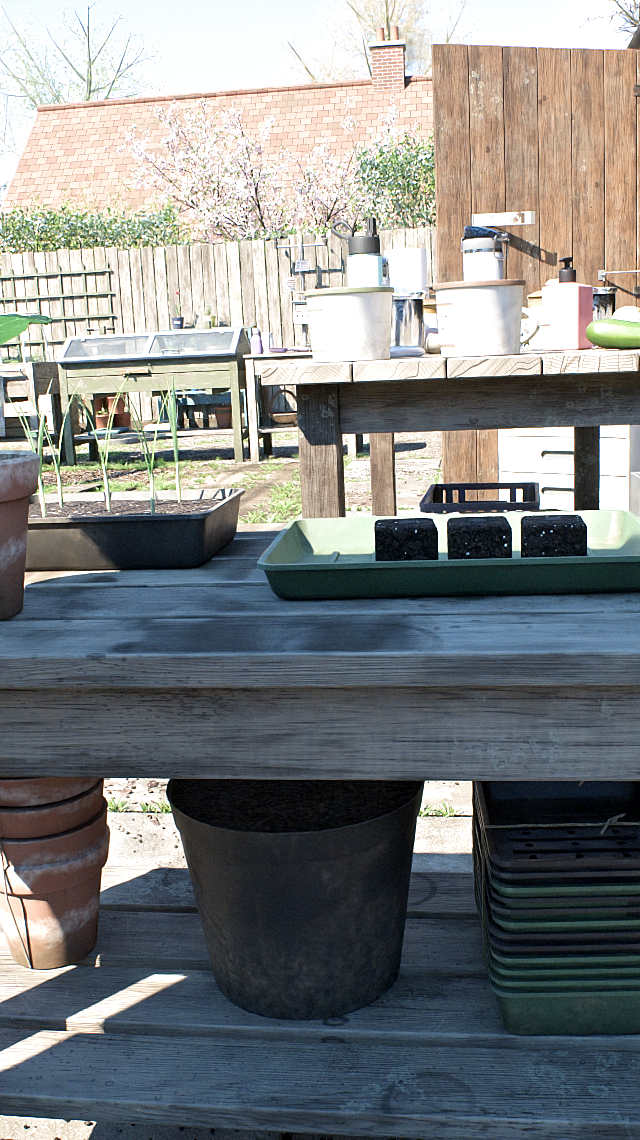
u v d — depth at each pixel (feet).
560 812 3.432
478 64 13.577
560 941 2.840
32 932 3.314
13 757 2.426
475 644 2.229
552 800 3.503
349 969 3.027
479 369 5.707
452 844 5.852
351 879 2.928
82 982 3.292
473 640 2.259
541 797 3.509
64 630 2.494
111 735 2.385
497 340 5.818
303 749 2.336
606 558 2.546
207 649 2.268
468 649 2.195
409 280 9.710
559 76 13.834
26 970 3.368
